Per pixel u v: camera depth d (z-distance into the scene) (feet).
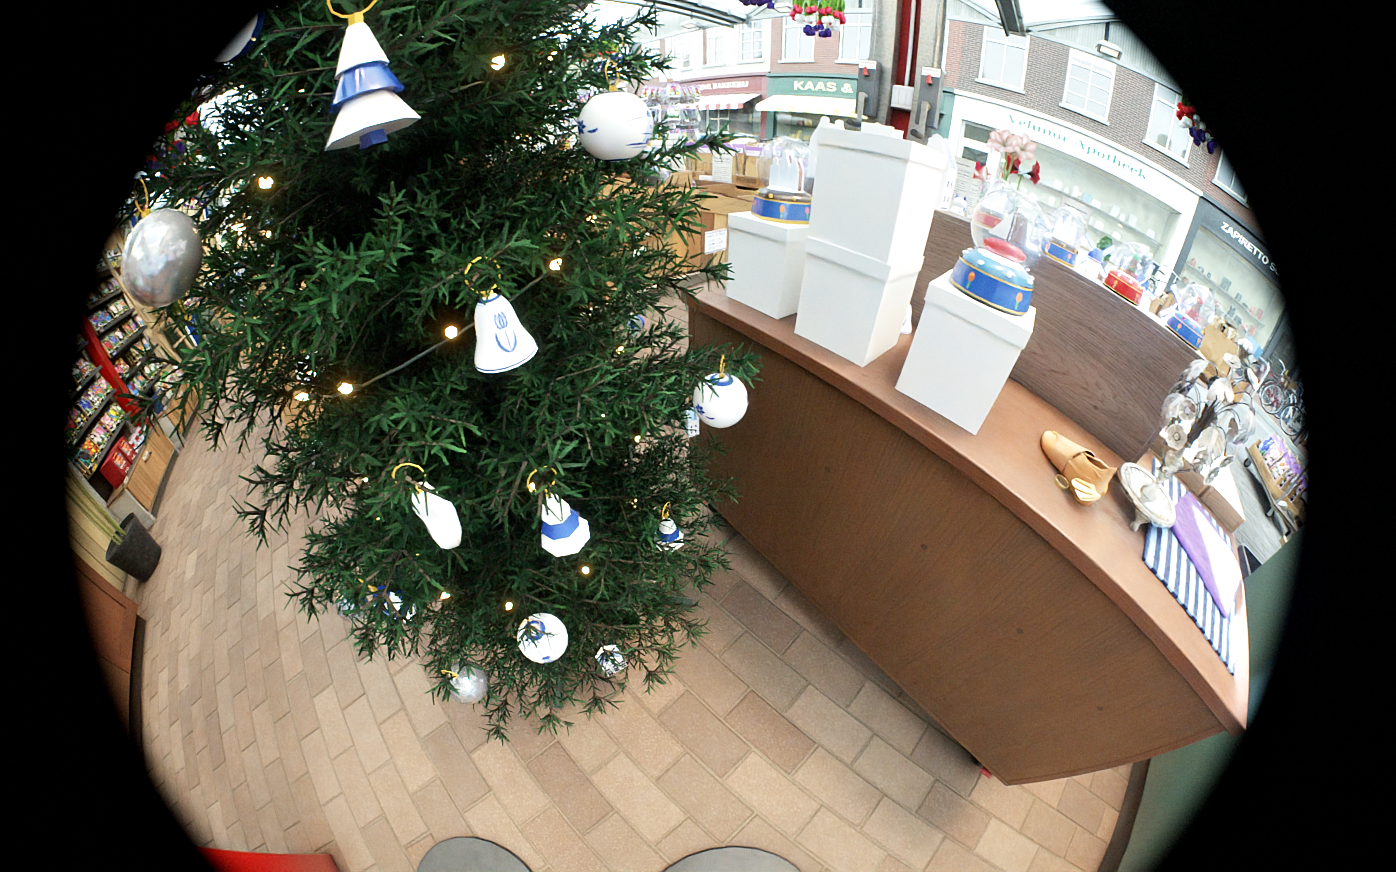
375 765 1.979
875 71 2.624
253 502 3.826
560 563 1.802
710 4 8.058
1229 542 0.765
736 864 1.724
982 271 1.038
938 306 1.209
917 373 1.427
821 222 1.421
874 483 1.770
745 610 3.136
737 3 8.263
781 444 2.241
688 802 2.086
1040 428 1.386
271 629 2.593
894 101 2.880
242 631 2.482
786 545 2.698
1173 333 0.816
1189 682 0.520
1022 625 1.277
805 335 1.829
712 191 6.660
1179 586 0.718
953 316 1.183
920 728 2.306
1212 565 0.703
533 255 0.730
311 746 1.915
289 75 0.187
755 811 2.028
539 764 2.229
